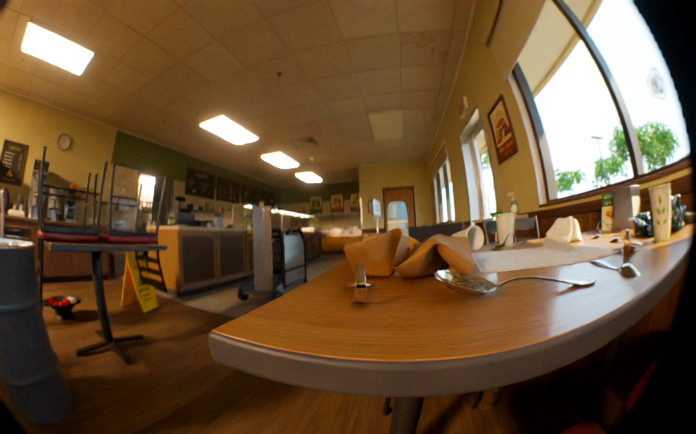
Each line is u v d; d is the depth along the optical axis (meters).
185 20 1.500
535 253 0.360
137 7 1.099
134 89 2.337
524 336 0.096
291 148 5.463
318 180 8.817
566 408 0.232
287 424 0.646
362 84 2.930
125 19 1.165
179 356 1.084
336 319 0.193
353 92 3.143
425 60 2.284
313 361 0.126
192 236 2.615
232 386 0.888
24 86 0.922
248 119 3.872
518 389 0.540
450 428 0.492
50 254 1.578
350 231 8.366
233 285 3.285
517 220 0.968
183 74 2.345
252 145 5.124
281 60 2.391
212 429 0.543
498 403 0.519
